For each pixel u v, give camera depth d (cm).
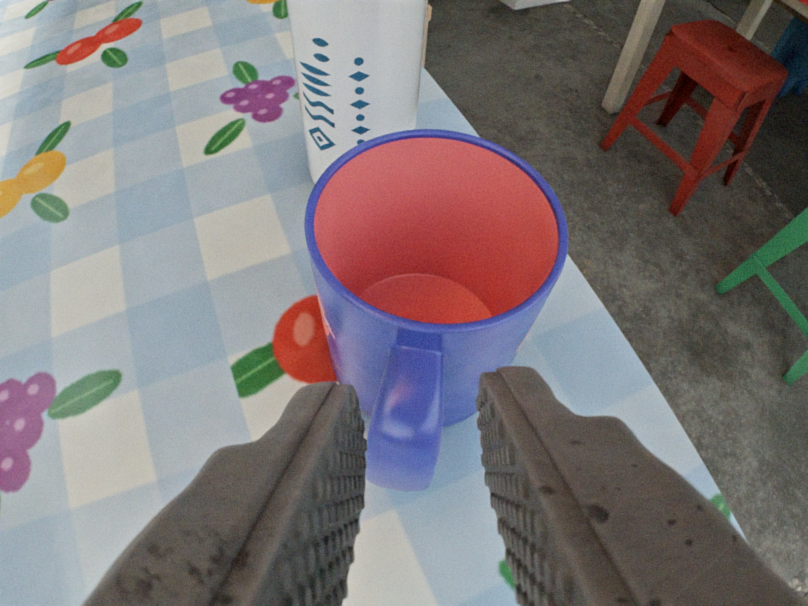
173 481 20.8
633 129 151.1
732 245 127.8
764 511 89.7
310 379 23.8
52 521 19.2
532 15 188.2
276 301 25.9
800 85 174.2
